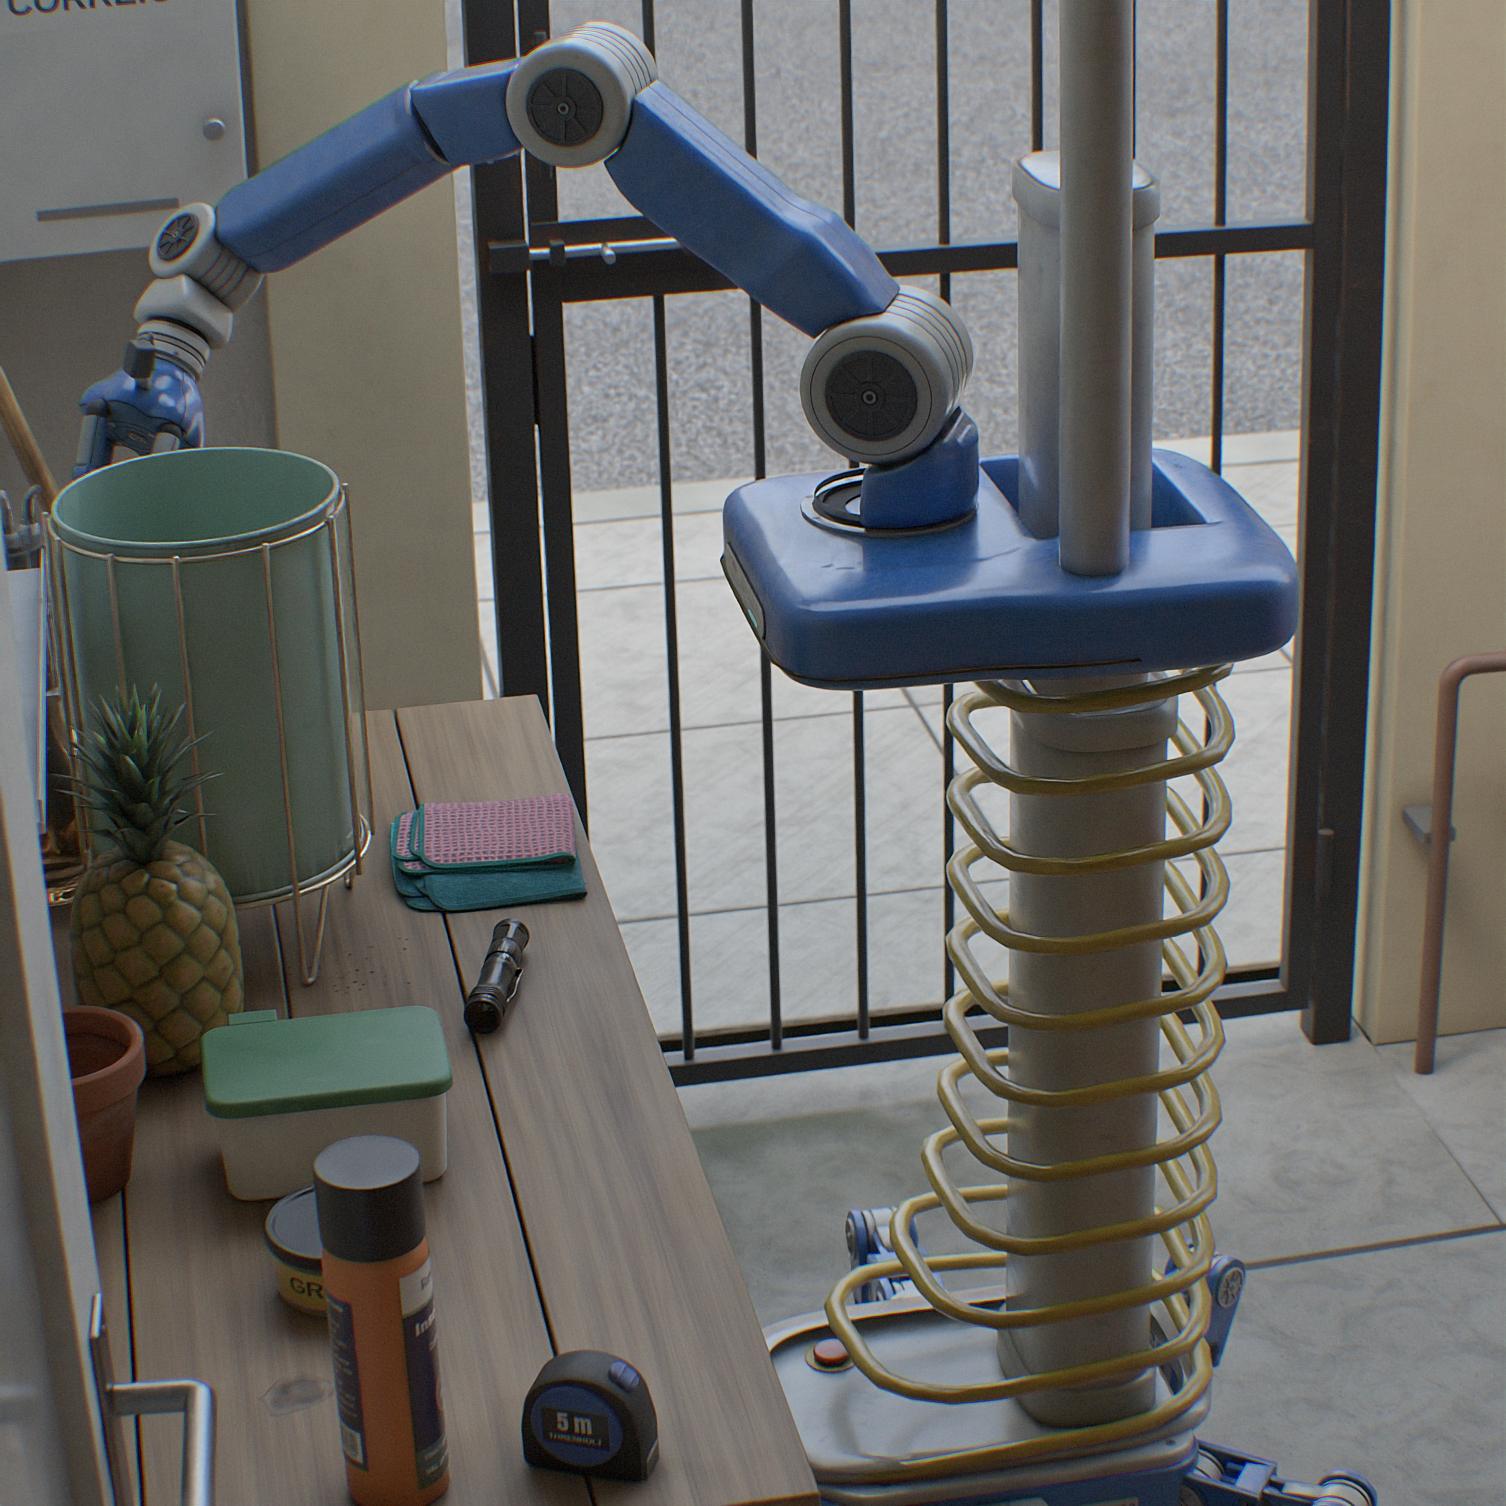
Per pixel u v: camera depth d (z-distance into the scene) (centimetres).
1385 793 391.9
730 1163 384.5
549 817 261.7
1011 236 359.5
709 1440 190.1
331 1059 215.8
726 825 470.2
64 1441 154.0
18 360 340.9
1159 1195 375.2
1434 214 362.9
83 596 232.3
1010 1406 290.2
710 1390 194.7
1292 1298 354.8
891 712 505.1
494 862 255.5
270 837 237.7
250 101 335.1
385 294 344.0
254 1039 218.5
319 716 237.8
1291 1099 393.8
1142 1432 283.5
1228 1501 282.8
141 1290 205.6
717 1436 190.5
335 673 238.9
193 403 259.0
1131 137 233.7
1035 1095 269.0
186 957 224.4
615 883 454.3
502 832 259.5
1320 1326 349.6
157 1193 216.2
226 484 246.6
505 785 273.7
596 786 483.6
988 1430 287.0
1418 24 353.8
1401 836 393.4
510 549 359.9
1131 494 255.3
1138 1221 274.9
